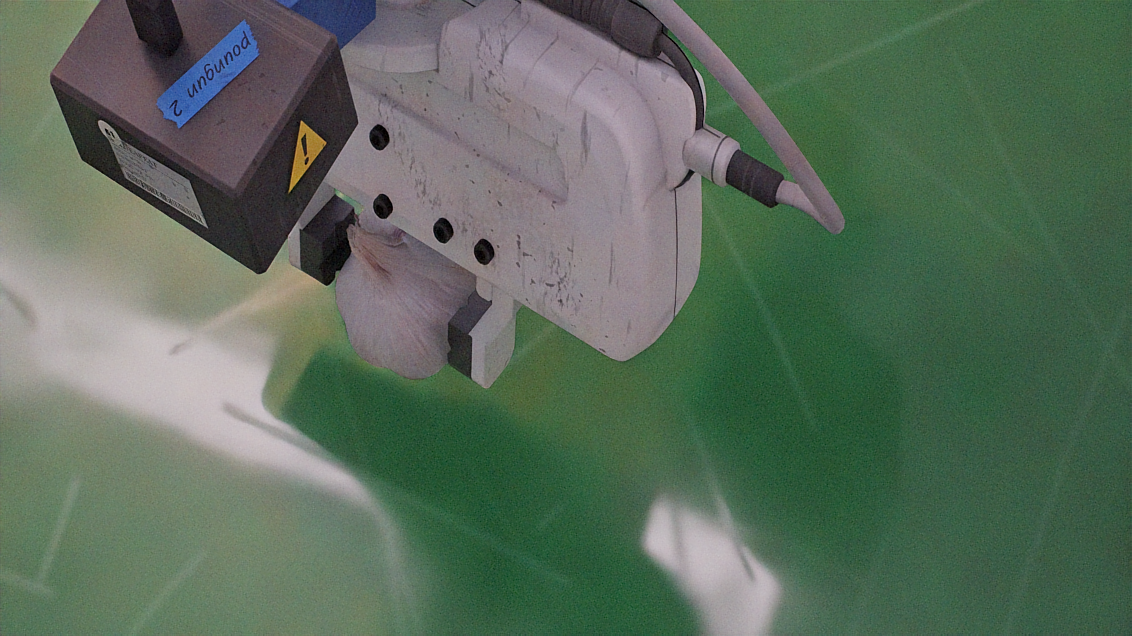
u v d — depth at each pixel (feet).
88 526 2.713
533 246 2.249
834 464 2.682
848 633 2.613
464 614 2.649
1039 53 2.845
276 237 2.005
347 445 2.727
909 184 2.796
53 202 2.861
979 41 2.856
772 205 2.112
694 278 2.288
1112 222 2.763
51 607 2.681
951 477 2.667
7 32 2.948
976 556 2.633
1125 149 2.794
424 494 2.701
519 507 2.688
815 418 2.702
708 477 2.686
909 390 2.707
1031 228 2.766
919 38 2.862
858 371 2.719
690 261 2.264
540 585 2.655
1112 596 2.607
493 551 2.672
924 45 2.858
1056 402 2.690
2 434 2.759
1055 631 2.597
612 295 2.216
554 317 2.281
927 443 2.683
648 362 2.739
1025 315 2.729
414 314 2.452
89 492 2.727
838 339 2.734
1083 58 2.839
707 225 2.794
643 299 2.202
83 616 2.675
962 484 2.664
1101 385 2.693
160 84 1.982
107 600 2.680
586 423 2.718
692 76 2.107
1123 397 2.687
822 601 2.627
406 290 2.450
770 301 2.755
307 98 1.971
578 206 2.187
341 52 2.208
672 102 2.121
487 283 2.354
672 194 2.189
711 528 2.665
